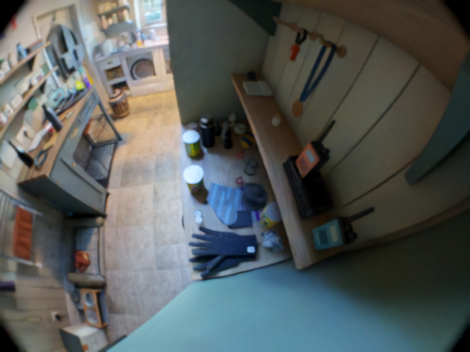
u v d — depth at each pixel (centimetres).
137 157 169.9
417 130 13.1
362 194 26.8
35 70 41.6
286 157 41.2
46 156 57.7
